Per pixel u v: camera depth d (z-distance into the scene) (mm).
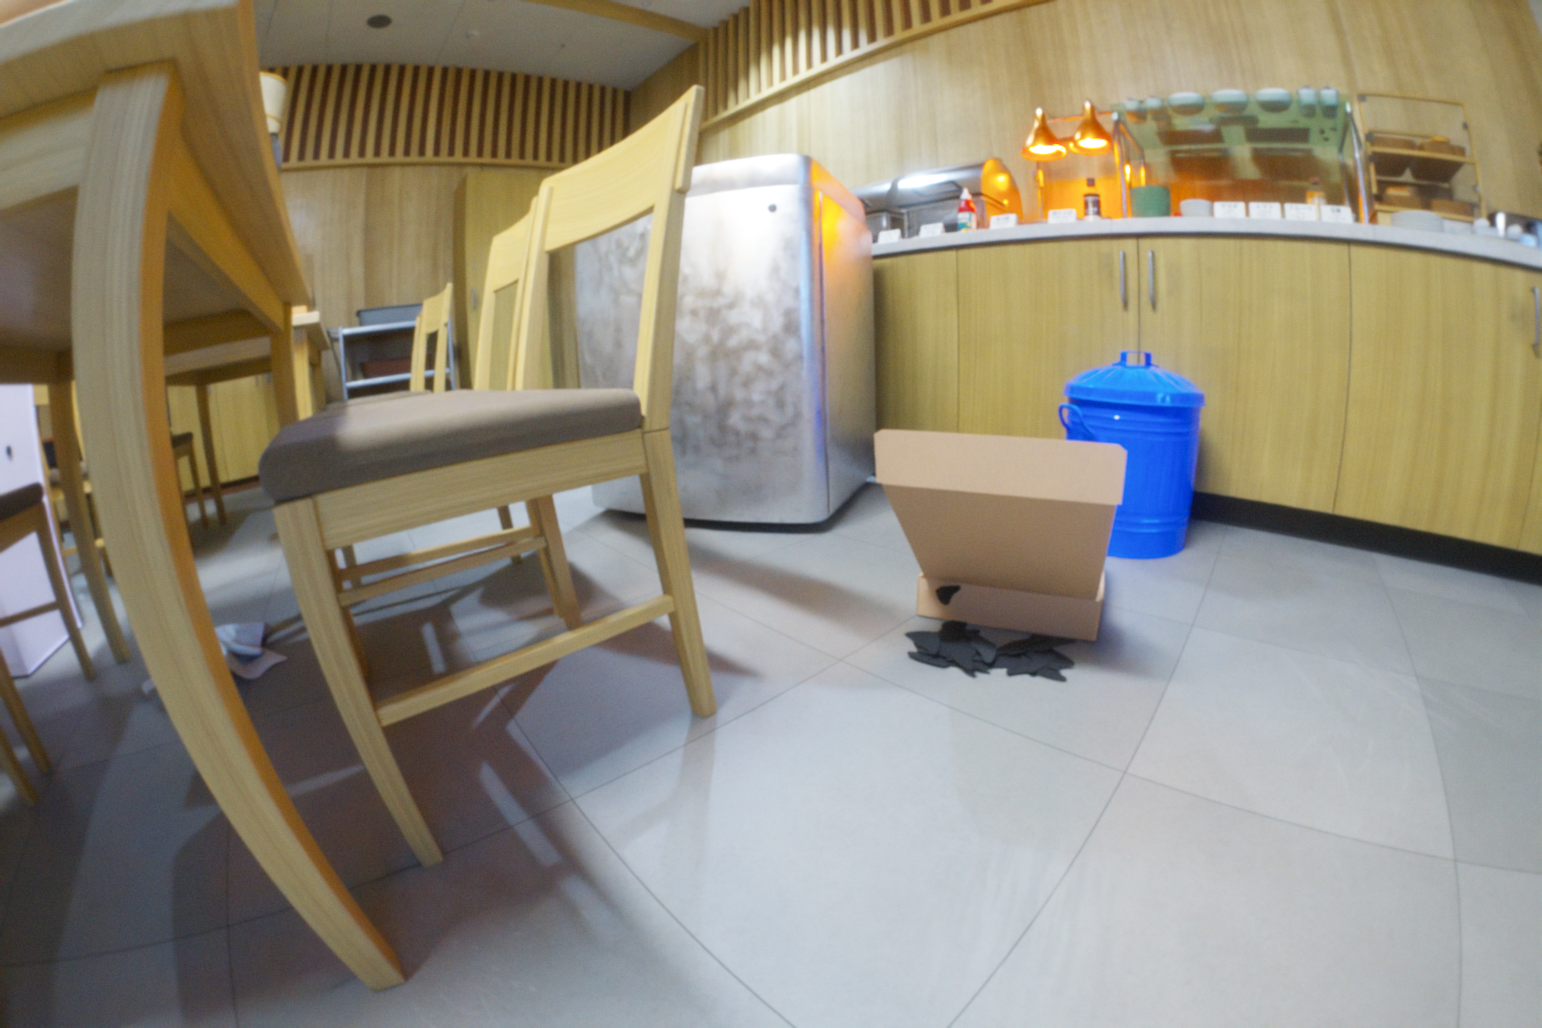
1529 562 676
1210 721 606
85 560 492
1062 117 1827
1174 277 1276
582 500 1858
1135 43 1596
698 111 547
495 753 605
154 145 118
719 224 1273
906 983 334
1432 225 732
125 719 424
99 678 480
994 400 1757
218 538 1411
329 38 1974
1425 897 231
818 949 373
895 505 767
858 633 938
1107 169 1870
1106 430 1166
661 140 602
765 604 1059
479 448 436
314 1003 209
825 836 507
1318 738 513
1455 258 700
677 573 647
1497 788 286
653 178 614
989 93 2110
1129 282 1369
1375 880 285
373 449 361
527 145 3560
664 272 572
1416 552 955
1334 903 286
